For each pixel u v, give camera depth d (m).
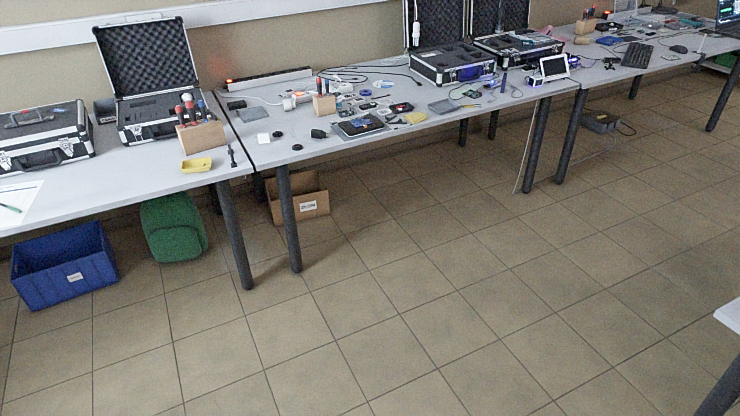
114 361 2.005
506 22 2.960
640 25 3.334
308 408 1.813
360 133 2.071
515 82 2.538
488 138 3.559
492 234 2.639
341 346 2.044
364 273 2.407
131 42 2.171
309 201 2.722
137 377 1.939
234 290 2.329
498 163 3.261
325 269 2.437
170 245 2.405
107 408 1.830
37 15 2.056
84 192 1.750
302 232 2.688
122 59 2.179
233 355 2.018
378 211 2.837
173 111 2.140
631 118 3.785
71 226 2.625
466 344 2.039
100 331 2.138
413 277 2.377
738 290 2.261
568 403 1.808
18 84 2.159
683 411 1.772
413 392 1.859
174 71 2.292
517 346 2.025
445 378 1.907
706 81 4.378
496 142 3.506
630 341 2.034
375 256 2.510
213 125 1.954
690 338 2.041
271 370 1.954
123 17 2.158
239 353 2.025
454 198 2.934
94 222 2.459
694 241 2.556
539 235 2.627
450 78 2.493
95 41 2.163
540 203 2.869
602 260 2.450
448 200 2.918
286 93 2.412
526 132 3.626
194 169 1.833
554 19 3.416
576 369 1.928
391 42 2.914
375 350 2.024
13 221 1.612
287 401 1.839
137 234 2.704
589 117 3.618
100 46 2.121
